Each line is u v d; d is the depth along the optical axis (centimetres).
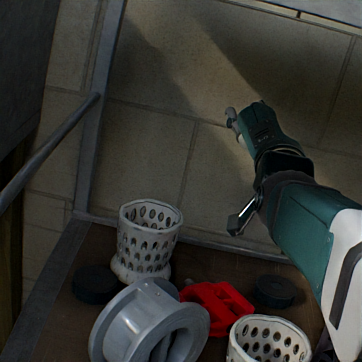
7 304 102.4
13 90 74.2
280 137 68.3
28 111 84.8
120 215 78.1
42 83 88.5
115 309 57.1
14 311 105.2
